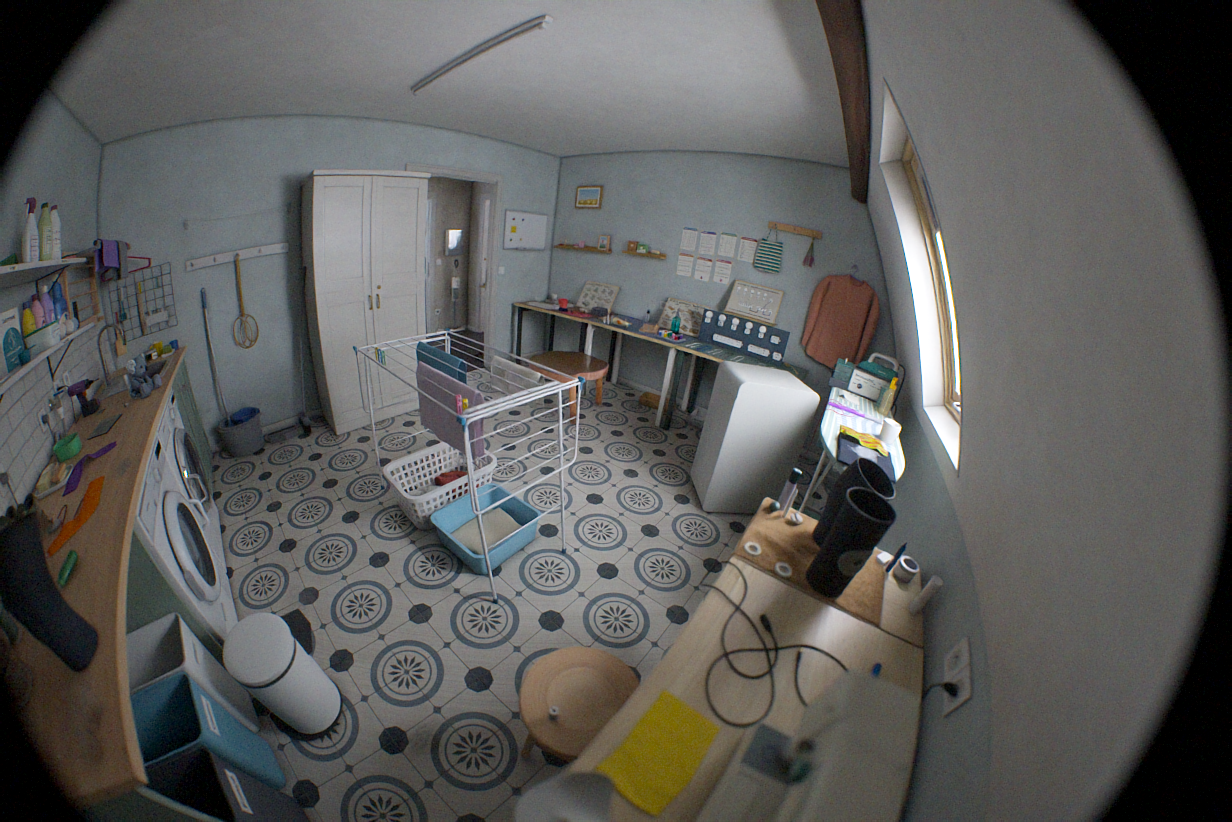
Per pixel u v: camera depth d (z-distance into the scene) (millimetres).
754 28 813
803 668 588
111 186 626
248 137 1332
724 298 3074
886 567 831
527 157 3276
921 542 938
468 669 1187
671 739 473
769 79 1191
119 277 847
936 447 1074
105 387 897
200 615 687
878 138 921
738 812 308
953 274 618
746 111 1653
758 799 322
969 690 338
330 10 593
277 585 1274
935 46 205
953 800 187
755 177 2503
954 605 562
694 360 3362
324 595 1316
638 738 474
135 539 473
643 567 1779
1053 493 240
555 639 1369
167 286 1323
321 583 1366
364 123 1953
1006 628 308
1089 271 119
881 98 639
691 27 918
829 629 672
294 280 2136
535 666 831
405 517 1870
